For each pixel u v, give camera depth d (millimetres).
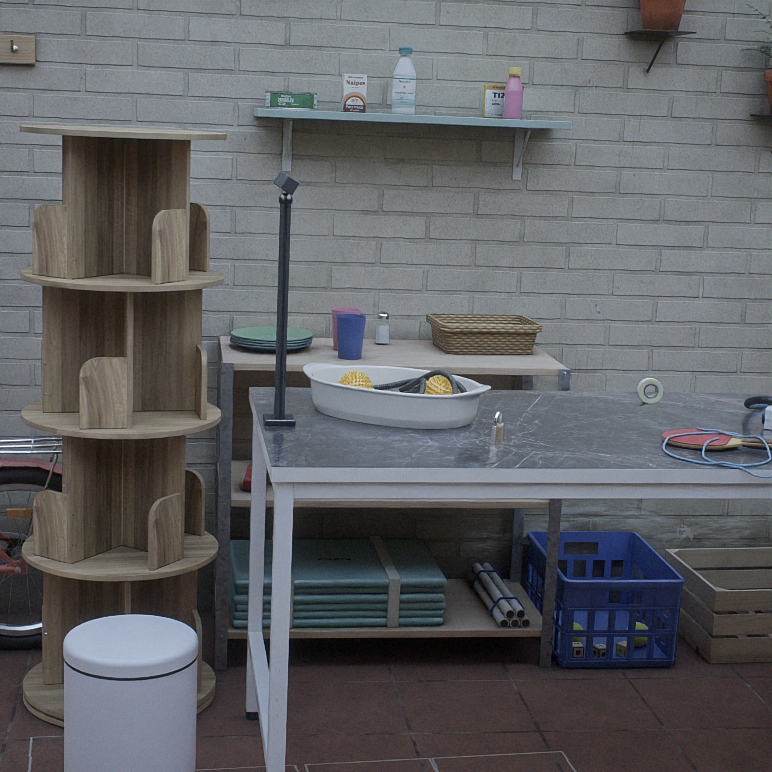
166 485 3219
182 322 3251
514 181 3834
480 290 3879
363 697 3424
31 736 3140
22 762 3016
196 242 3293
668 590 3643
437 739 3212
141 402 3262
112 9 3616
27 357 3756
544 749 3184
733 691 3556
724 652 3730
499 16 3745
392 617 3607
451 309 3879
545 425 2895
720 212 3925
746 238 3949
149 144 3106
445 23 3730
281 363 2787
